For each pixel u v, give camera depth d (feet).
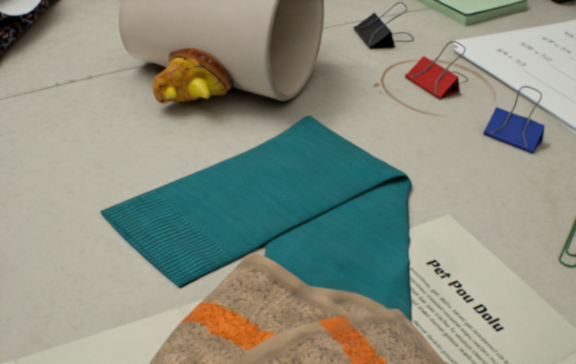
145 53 1.674
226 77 1.580
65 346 1.103
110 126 1.565
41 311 1.157
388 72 1.807
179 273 1.235
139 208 1.355
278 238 1.316
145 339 1.127
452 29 2.017
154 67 1.763
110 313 1.166
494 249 1.334
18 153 1.474
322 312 1.084
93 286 1.208
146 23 1.622
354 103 1.687
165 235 1.304
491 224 1.388
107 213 1.339
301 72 1.721
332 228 1.344
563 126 1.672
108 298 1.190
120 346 1.113
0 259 1.239
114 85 1.692
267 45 1.509
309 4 1.713
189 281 1.227
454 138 1.604
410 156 1.542
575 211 1.432
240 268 1.149
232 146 1.533
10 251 1.256
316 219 1.361
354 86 1.745
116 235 1.307
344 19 2.018
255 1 1.514
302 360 0.962
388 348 1.028
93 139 1.525
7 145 1.493
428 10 2.102
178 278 1.226
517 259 1.317
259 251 1.299
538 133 1.583
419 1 2.141
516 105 1.729
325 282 1.235
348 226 1.350
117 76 1.723
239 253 1.283
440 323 1.187
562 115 1.693
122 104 1.632
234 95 1.684
